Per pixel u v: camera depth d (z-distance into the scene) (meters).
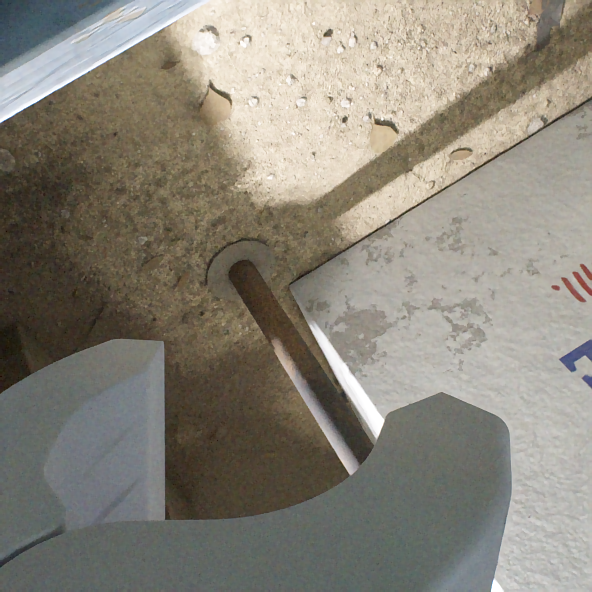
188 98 1.262
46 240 1.307
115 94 1.206
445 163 1.582
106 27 0.290
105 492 0.164
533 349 1.317
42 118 1.182
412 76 1.424
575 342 1.300
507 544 1.133
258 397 1.771
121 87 1.203
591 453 1.176
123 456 0.168
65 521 0.119
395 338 1.423
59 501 0.121
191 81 1.247
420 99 1.462
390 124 1.469
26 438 0.136
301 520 0.121
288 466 1.972
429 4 1.351
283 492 2.034
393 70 1.399
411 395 1.339
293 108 1.358
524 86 1.552
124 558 0.111
